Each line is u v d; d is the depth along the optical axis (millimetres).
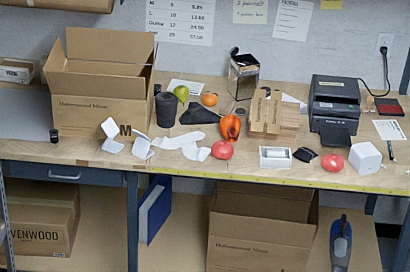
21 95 2959
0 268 3353
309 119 2895
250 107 2810
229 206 3305
